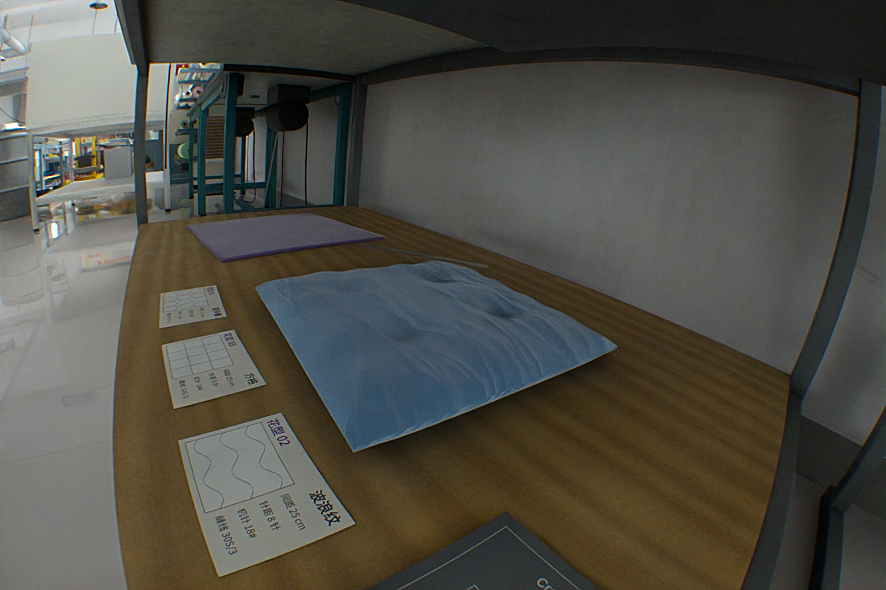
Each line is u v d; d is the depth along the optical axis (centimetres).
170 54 84.4
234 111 123.1
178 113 472.2
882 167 35.1
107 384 60.2
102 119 177.3
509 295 57.6
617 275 84.6
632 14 25.4
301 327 43.4
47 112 145.8
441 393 34.9
